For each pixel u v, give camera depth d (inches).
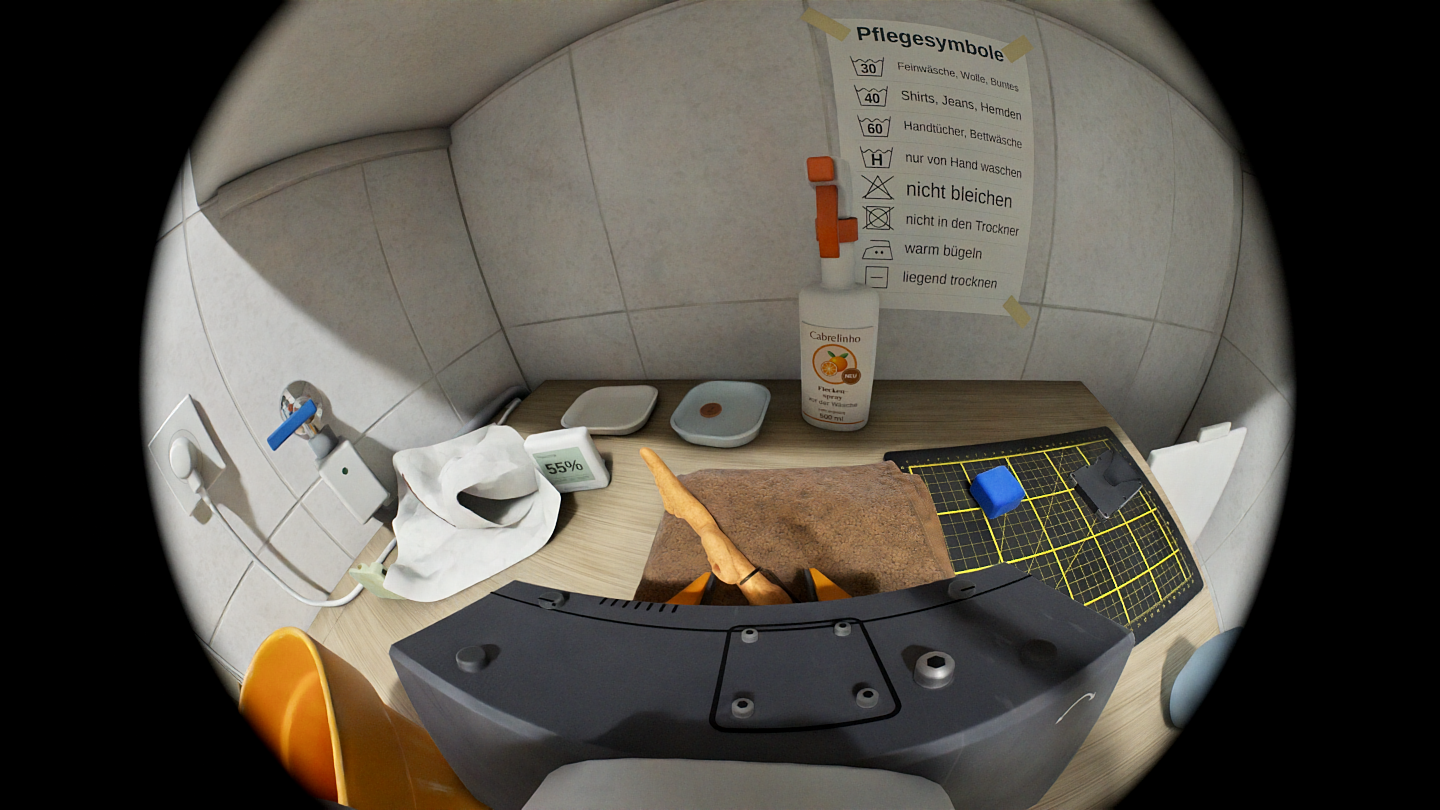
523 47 7.45
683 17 7.65
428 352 13.45
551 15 6.06
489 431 11.67
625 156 11.50
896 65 7.15
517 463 10.20
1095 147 5.34
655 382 17.20
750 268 13.14
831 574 6.26
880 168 9.59
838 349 10.07
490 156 12.25
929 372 13.48
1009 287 10.23
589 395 16.33
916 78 7.20
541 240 14.51
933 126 8.06
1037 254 9.08
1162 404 8.68
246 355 3.77
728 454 11.88
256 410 4.29
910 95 7.67
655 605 2.48
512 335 18.65
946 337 12.38
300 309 6.30
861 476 8.77
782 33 7.52
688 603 3.69
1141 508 4.59
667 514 8.29
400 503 10.06
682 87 9.48
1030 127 6.45
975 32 5.12
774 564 6.76
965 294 11.09
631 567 8.41
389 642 5.31
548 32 7.09
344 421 8.73
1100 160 5.51
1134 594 2.93
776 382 15.41
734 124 10.02
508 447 10.46
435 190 12.24
